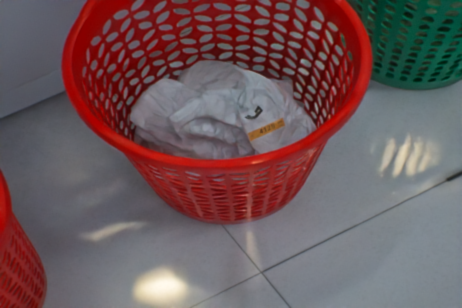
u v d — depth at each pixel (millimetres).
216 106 1258
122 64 1357
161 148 1449
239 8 1791
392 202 1582
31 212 1589
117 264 1539
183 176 1200
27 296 1348
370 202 1583
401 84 1664
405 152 1629
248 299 1504
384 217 1569
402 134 1646
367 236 1553
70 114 1683
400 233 1554
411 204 1579
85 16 1196
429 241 1546
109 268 1536
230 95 1267
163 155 1093
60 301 1510
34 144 1654
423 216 1568
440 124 1654
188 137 1314
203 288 1515
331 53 1297
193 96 1321
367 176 1607
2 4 1322
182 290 1514
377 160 1622
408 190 1592
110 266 1537
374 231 1557
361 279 1516
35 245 1559
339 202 1584
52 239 1563
